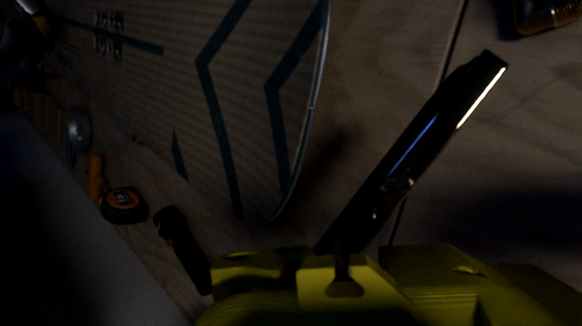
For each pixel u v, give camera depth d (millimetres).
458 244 270
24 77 1314
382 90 304
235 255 74
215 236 499
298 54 260
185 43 415
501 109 243
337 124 339
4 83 1848
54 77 1024
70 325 525
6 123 1269
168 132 459
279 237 408
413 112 286
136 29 500
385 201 111
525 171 236
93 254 689
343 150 337
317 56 234
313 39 240
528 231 237
